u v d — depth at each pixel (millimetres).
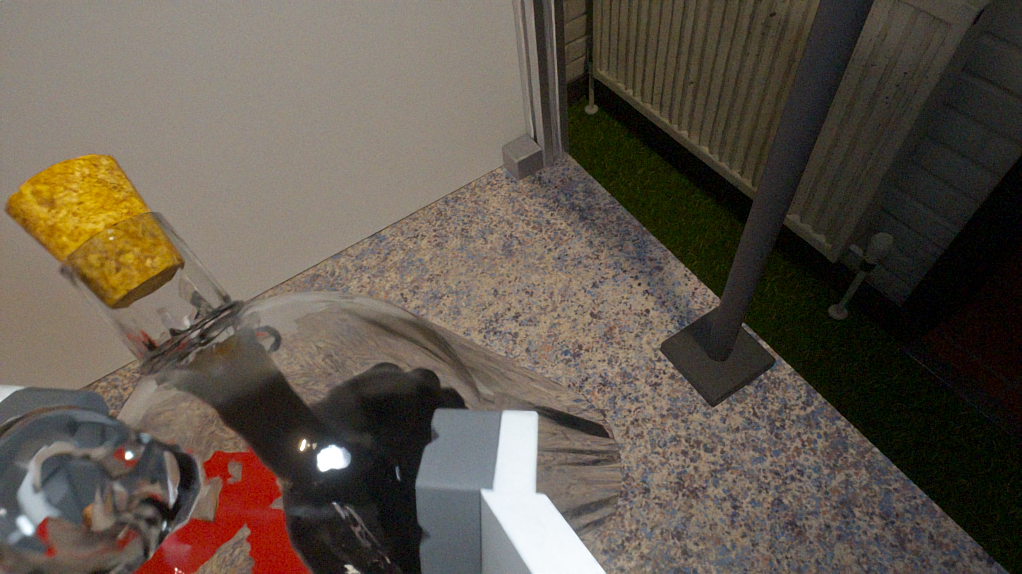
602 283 527
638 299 514
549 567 63
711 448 440
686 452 440
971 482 1172
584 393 473
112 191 102
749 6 1127
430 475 76
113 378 527
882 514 405
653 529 414
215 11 381
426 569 81
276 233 522
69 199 98
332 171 510
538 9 473
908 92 950
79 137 389
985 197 1033
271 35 409
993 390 1254
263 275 547
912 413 1245
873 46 971
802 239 1437
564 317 512
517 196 593
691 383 464
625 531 415
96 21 352
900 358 1318
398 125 514
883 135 1023
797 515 409
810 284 1451
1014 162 966
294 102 450
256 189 482
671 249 1549
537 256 550
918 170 1112
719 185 1594
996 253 1068
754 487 422
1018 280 1384
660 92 1485
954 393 1265
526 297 527
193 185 452
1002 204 1004
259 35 405
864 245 1307
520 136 603
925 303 1237
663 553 405
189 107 412
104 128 393
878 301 1337
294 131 466
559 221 570
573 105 1873
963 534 394
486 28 496
